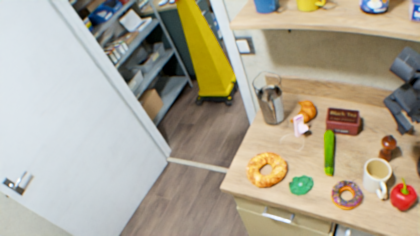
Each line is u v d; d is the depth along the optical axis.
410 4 0.489
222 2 0.838
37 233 1.832
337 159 0.919
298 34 0.846
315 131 0.997
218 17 0.910
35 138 1.408
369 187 0.808
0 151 1.271
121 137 1.908
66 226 1.828
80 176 1.767
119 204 2.158
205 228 2.029
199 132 2.447
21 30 1.069
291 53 0.938
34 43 1.155
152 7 1.948
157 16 2.031
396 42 0.677
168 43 2.425
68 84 1.422
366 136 0.911
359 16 0.565
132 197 2.243
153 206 2.286
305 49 0.891
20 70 1.169
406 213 0.759
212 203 2.093
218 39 2.611
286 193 0.941
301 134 1.004
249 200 1.090
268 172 0.999
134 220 2.301
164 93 2.669
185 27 1.881
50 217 1.697
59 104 1.435
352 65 0.850
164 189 2.317
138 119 2.018
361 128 0.931
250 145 1.078
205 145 2.356
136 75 2.175
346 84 0.930
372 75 0.841
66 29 1.247
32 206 1.561
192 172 2.283
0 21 0.968
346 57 0.834
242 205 1.167
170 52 2.338
